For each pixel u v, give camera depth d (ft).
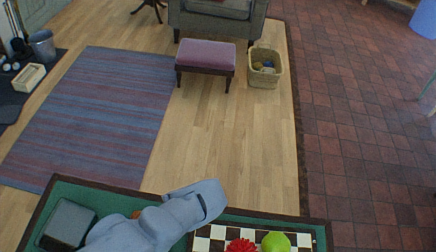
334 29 10.401
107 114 6.153
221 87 7.216
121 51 7.784
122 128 5.942
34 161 5.098
